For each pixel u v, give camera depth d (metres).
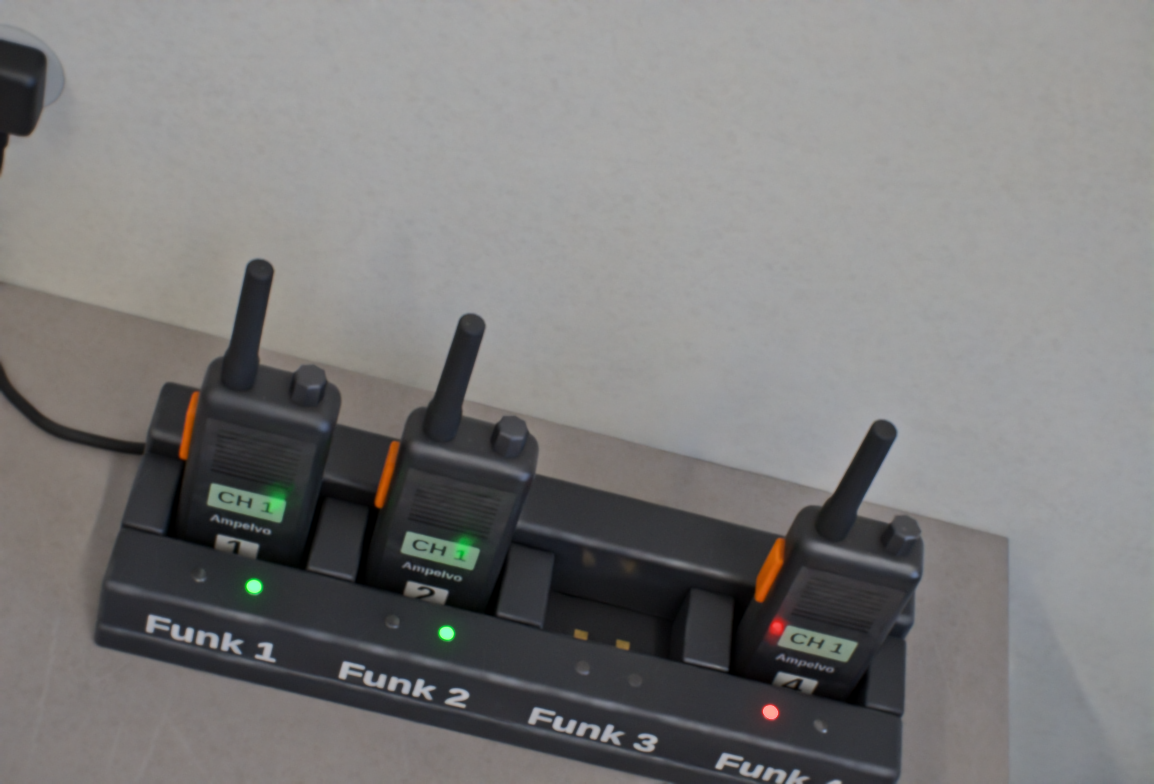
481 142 1.047
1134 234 1.042
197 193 1.093
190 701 1.028
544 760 1.053
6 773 0.985
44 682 1.017
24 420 1.101
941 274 1.074
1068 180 1.022
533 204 1.072
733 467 1.194
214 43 1.022
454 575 1.029
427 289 1.123
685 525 1.078
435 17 0.996
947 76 0.987
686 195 1.056
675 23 0.983
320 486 1.050
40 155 1.086
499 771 1.044
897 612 1.014
